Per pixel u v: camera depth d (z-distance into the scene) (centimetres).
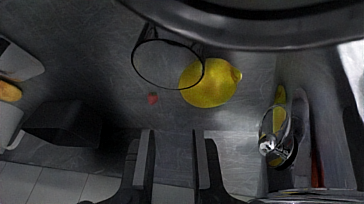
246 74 34.6
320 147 14.7
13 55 42.6
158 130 61.2
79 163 64.3
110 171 59.3
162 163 55.4
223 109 45.4
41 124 51.9
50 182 66.6
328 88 16.9
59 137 65.5
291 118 16.9
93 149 65.4
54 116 52.2
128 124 63.3
